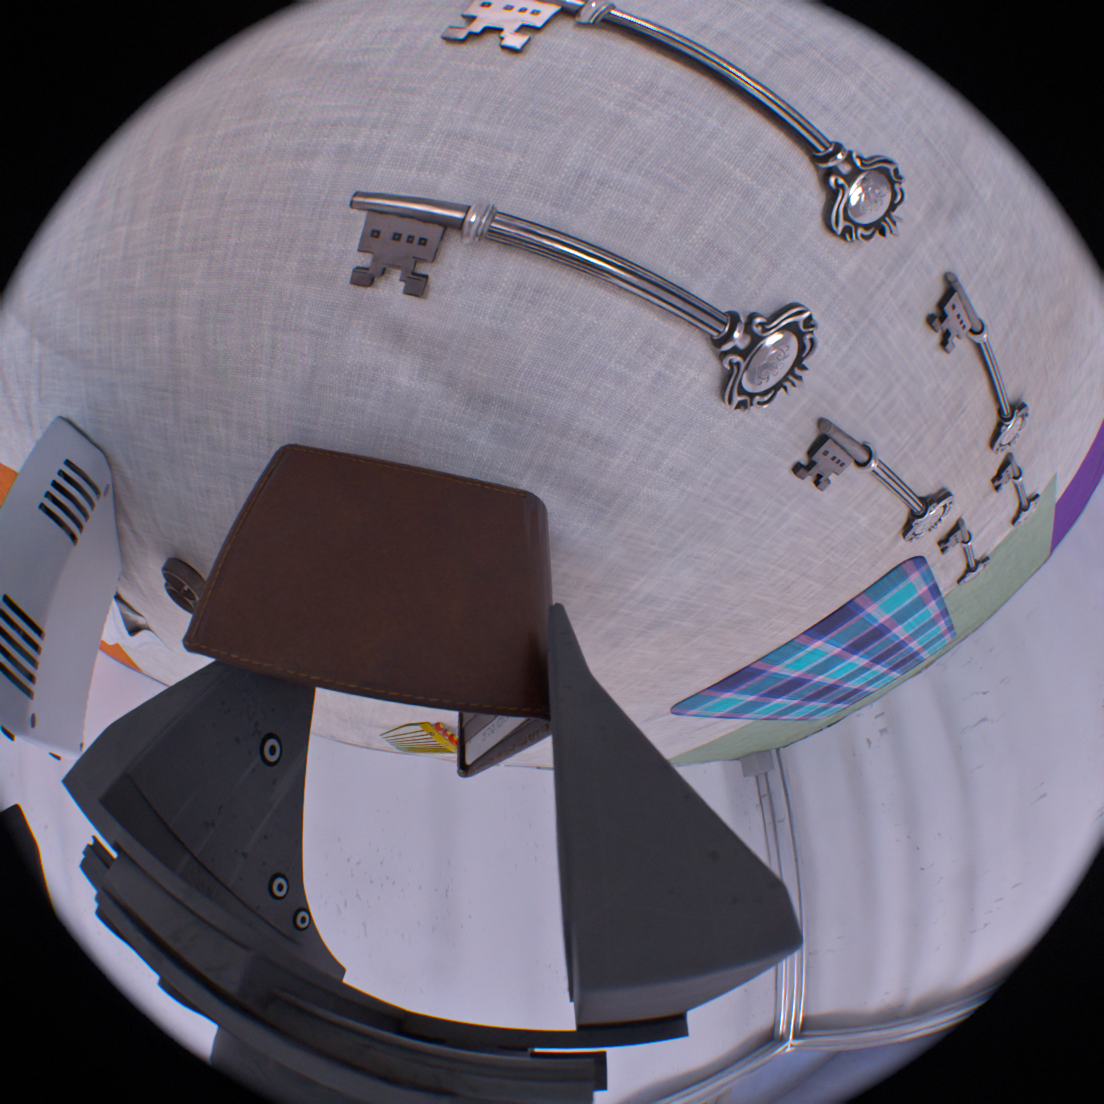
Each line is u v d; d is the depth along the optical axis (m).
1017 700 0.221
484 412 0.103
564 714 0.055
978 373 0.079
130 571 0.138
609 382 0.099
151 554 0.130
